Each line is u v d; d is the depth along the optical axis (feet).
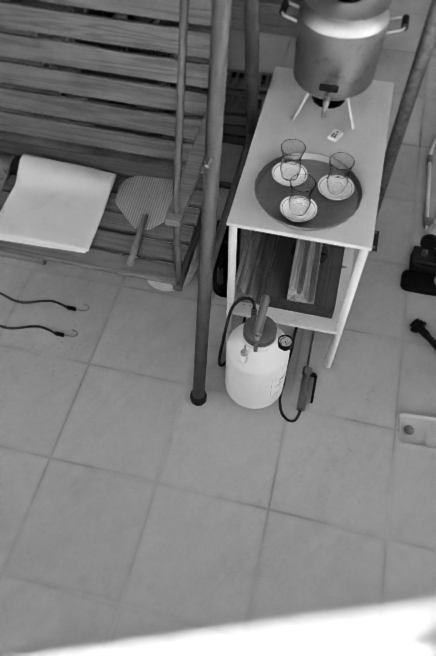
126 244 5.327
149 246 5.315
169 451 5.846
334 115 5.558
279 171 5.113
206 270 4.942
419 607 5.102
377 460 5.800
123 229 5.425
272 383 5.651
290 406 6.111
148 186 5.701
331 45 4.751
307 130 5.446
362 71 4.973
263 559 5.303
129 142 5.820
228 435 5.937
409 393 6.194
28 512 5.527
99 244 5.327
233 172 7.981
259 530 5.438
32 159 5.685
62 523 5.473
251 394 5.786
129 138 5.788
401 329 6.624
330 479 5.696
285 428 5.979
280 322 5.847
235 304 5.439
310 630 5.003
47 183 5.662
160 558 5.307
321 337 6.566
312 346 6.448
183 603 5.111
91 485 5.663
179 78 3.984
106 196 5.597
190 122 5.510
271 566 5.272
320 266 5.997
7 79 5.637
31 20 5.170
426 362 6.396
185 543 5.376
